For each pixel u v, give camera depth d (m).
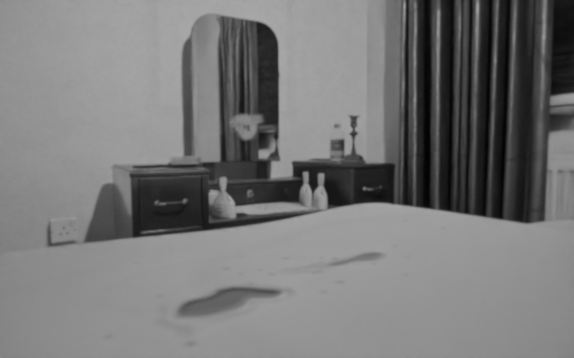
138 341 0.214
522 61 1.378
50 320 0.240
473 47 1.476
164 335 0.221
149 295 0.280
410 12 1.742
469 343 0.212
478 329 0.227
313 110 2.104
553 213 1.341
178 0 1.730
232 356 0.199
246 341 0.215
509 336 0.219
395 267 0.337
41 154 1.517
